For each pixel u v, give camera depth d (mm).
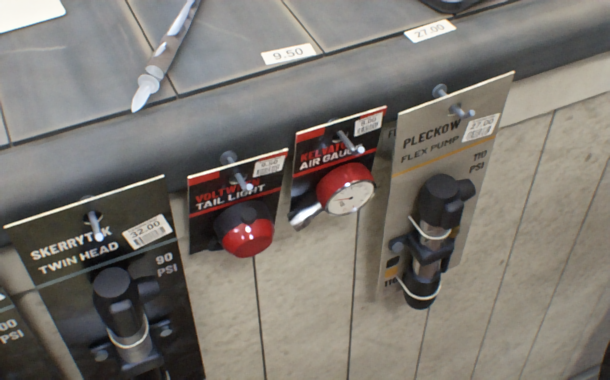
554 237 808
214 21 513
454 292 795
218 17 517
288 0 531
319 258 639
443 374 937
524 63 511
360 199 507
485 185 675
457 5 509
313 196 511
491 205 704
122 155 423
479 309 851
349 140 457
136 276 482
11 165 416
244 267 601
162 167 432
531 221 760
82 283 463
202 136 436
